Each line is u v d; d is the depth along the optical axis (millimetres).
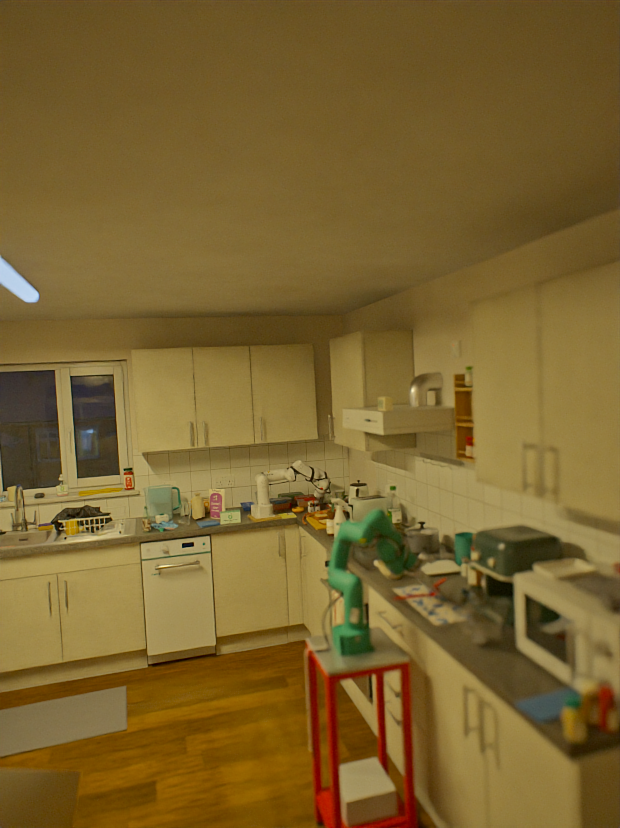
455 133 1299
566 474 1818
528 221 2090
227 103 1111
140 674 3856
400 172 1528
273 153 1361
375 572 2856
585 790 1489
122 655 3906
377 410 3015
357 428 3205
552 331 1840
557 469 1857
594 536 2177
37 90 1031
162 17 846
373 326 4128
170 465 4424
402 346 3519
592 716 1544
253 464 4594
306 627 4243
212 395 4177
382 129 1260
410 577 2760
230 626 4028
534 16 888
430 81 1066
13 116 1123
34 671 3764
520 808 1734
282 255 2444
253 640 4141
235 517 4033
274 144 1310
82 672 3843
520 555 2145
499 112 1206
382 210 1863
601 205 1933
